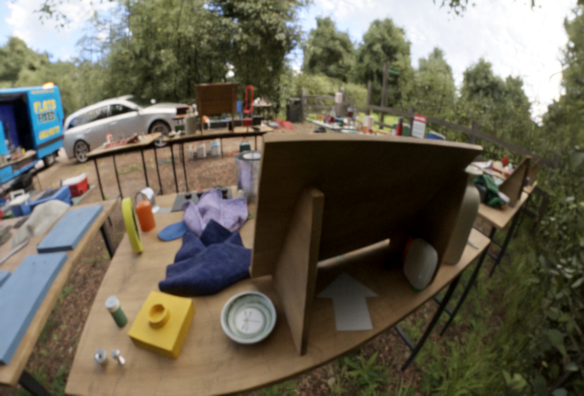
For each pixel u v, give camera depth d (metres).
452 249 0.431
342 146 0.174
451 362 0.789
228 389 0.220
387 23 15.522
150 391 0.185
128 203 0.383
